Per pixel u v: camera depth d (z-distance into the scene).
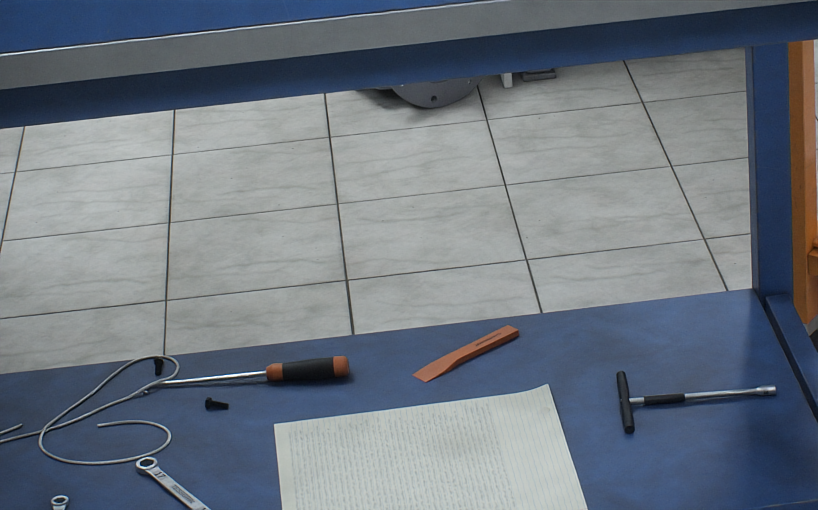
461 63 2.405
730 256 3.714
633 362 3.022
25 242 3.969
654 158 4.091
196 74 2.380
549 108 4.339
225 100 2.395
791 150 3.201
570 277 3.691
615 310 3.160
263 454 2.877
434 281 3.715
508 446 2.850
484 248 3.812
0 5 2.289
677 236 3.797
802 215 3.232
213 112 4.450
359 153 4.213
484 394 2.975
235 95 2.394
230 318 3.650
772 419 2.860
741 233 3.788
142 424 2.969
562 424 2.890
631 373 2.995
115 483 2.838
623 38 2.413
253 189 4.102
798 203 3.229
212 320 3.648
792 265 3.149
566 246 3.795
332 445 2.884
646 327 3.108
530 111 4.333
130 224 4.005
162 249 3.903
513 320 3.156
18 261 3.901
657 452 2.810
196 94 2.389
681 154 4.098
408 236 3.876
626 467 2.784
